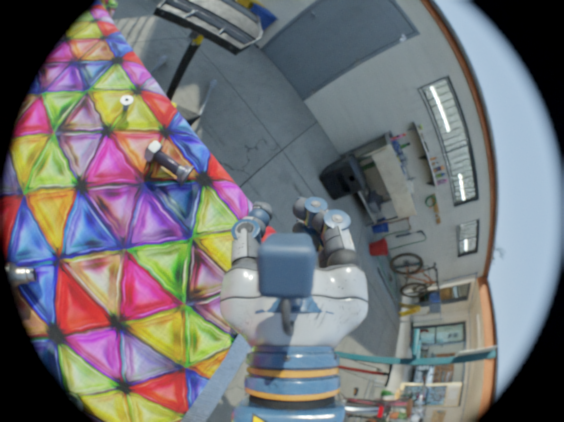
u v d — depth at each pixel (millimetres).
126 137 143
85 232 99
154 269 143
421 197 2654
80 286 85
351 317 99
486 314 2060
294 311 90
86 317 80
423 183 2494
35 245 56
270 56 2227
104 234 114
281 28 1838
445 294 6654
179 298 152
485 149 1572
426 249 3217
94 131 114
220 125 1293
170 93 788
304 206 164
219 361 153
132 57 144
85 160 107
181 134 192
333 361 77
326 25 1621
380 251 2611
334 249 129
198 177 200
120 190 134
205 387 131
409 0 877
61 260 76
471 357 520
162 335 124
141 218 146
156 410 82
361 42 1623
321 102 2468
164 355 118
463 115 1550
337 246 128
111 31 106
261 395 62
